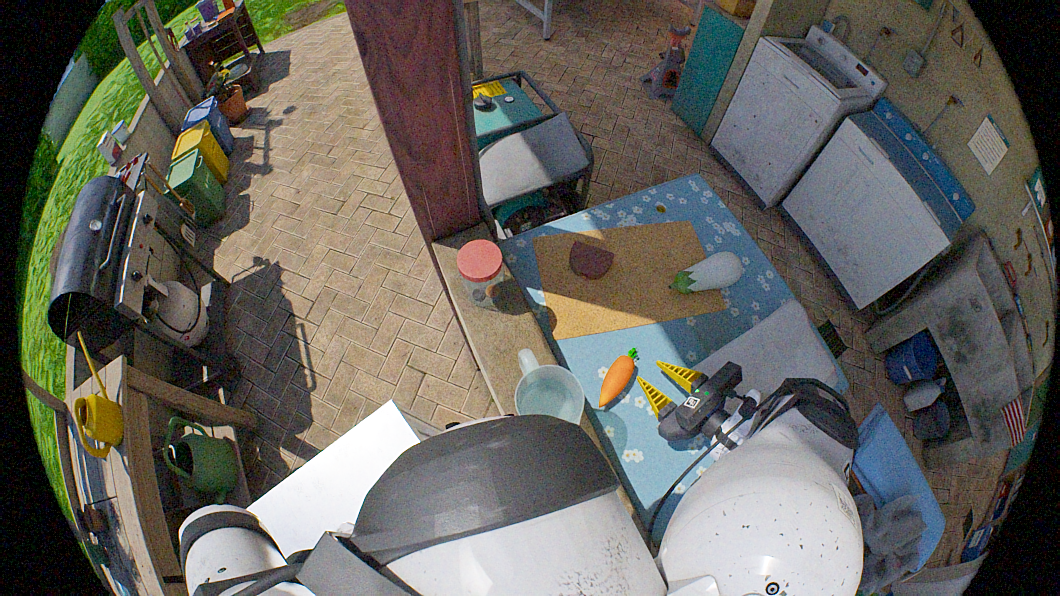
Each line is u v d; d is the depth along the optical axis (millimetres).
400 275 1743
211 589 111
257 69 2690
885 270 1420
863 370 1577
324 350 1559
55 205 2110
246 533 225
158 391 813
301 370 1508
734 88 1834
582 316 729
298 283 1705
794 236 1956
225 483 1011
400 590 85
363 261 1773
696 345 710
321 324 1614
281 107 2410
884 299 1788
